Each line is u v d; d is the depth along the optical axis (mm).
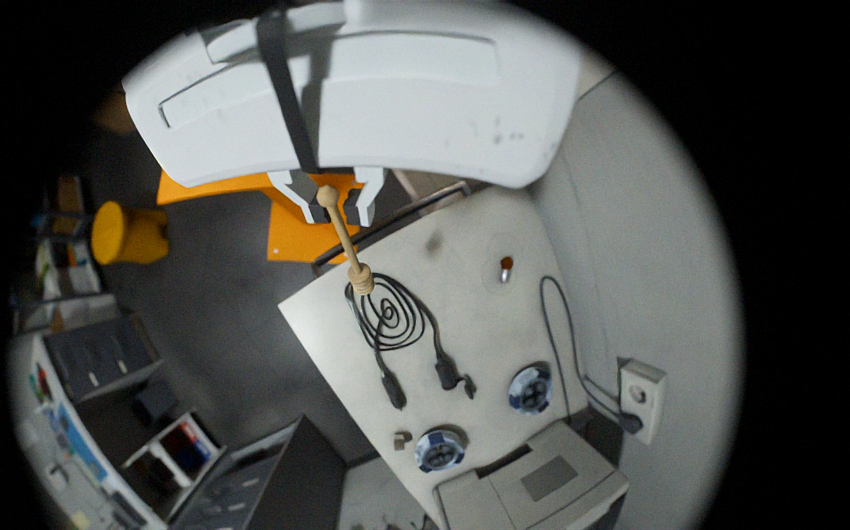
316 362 401
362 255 351
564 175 240
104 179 871
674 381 190
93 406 831
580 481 292
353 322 381
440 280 362
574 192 243
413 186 1042
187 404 1404
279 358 1302
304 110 59
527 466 392
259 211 1067
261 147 75
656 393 208
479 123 53
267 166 85
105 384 807
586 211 243
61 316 701
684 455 173
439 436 403
